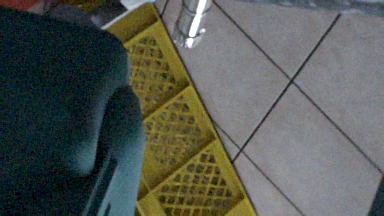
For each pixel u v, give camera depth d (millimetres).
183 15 141
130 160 81
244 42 1766
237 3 1716
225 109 1941
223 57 1843
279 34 1678
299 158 1846
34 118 71
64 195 73
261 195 2026
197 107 1983
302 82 1707
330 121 1711
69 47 77
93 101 75
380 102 1584
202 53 1888
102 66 78
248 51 1773
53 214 71
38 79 73
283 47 1690
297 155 1845
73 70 76
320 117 1725
